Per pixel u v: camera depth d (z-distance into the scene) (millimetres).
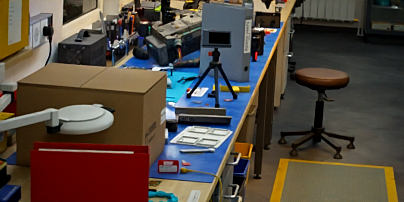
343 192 5004
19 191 2393
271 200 4843
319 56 8960
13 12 2507
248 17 3864
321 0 10313
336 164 5505
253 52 4352
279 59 6673
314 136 5773
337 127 6364
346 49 9421
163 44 4131
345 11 10301
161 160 2659
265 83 5058
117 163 1784
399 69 8518
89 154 1777
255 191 4974
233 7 3877
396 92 7544
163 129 2857
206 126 3193
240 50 3884
